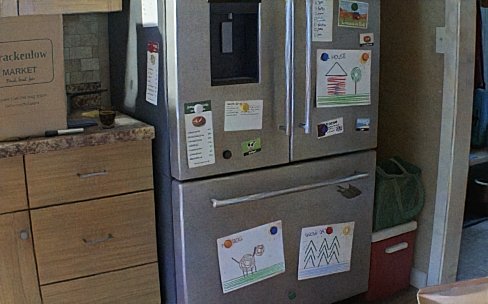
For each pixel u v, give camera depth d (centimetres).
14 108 176.3
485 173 389.9
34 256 187.8
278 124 208.4
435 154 254.9
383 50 275.6
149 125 199.7
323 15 208.8
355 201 236.1
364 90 226.2
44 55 178.8
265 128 205.8
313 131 217.4
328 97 217.0
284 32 202.2
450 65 238.8
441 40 241.6
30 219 184.0
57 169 184.7
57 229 188.4
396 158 272.4
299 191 212.3
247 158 204.3
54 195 185.7
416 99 261.1
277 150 210.4
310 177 220.9
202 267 203.3
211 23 187.1
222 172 200.1
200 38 185.9
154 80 199.7
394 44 268.5
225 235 205.8
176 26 180.8
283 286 224.8
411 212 251.4
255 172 207.6
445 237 254.6
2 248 179.9
